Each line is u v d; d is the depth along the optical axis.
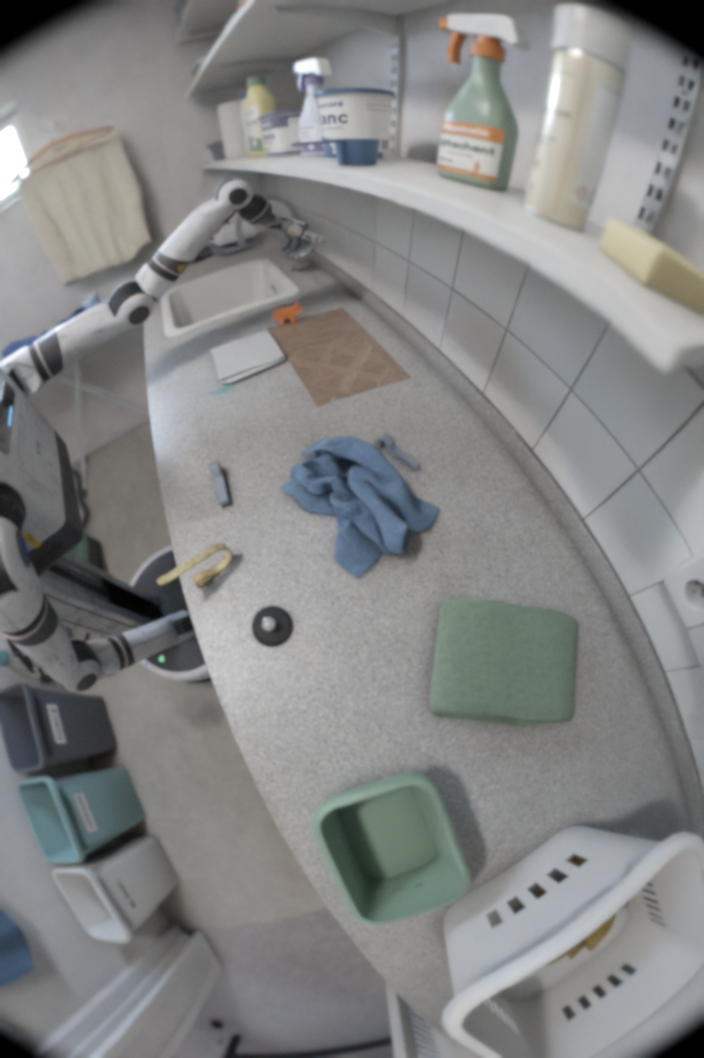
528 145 0.188
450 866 0.284
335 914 0.290
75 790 0.732
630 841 0.205
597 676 0.418
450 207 0.155
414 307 0.631
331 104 0.197
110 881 0.570
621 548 0.411
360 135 0.243
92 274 0.895
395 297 0.672
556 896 0.196
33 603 0.314
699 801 0.257
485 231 0.147
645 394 0.280
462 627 0.418
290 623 0.465
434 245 0.464
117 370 1.448
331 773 0.387
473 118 0.130
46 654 0.369
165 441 0.613
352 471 0.492
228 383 0.661
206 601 0.484
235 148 0.570
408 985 0.211
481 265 0.406
